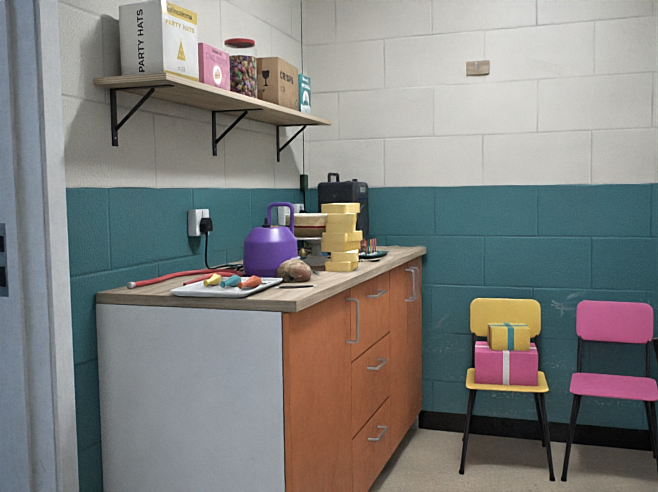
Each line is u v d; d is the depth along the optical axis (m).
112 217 1.893
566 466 2.647
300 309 1.666
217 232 2.465
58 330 1.675
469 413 2.731
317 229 2.363
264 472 1.705
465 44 3.051
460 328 3.160
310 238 2.340
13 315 1.677
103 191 1.855
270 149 2.897
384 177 3.217
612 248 2.926
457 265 3.141
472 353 3.006
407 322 2.904
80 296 1.772
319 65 3.274
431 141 3.134
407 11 3.121
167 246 2.156
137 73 1.845
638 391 2.610
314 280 2.008
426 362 3.224
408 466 2.813
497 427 3.140
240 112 2.464
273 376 1.676
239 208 2.629
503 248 3.070
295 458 1.705
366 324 2.302
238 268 2.179
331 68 3.256
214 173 2.439
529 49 2.968
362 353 2.277
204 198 2.373
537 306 2.963
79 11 1.754
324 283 1.939
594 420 3.006
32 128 1.629
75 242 1.751
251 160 2.724
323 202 3.016
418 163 3.161
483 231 3.092
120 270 1.930
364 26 3.189
